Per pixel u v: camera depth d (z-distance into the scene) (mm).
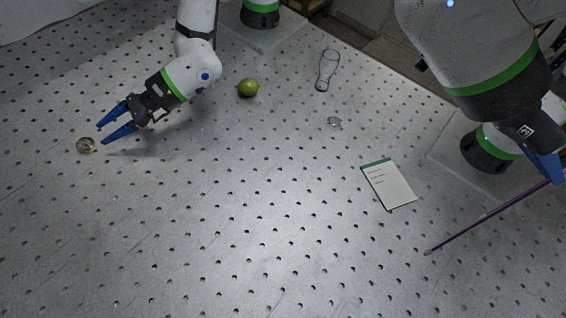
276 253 776
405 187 911
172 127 940
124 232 761
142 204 803
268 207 838
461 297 770
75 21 1137
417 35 351
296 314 708
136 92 995
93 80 1001
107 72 1025
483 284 794
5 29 1010
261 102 1033
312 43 1224
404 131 1036
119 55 1072
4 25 1001
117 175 838
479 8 294
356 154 964
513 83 351
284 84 1088
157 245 754
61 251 722
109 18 1167
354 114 1051
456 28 319
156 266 740
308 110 1037
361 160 954
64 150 859
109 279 703
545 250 864
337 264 779
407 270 791
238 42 1178
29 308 657
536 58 347
